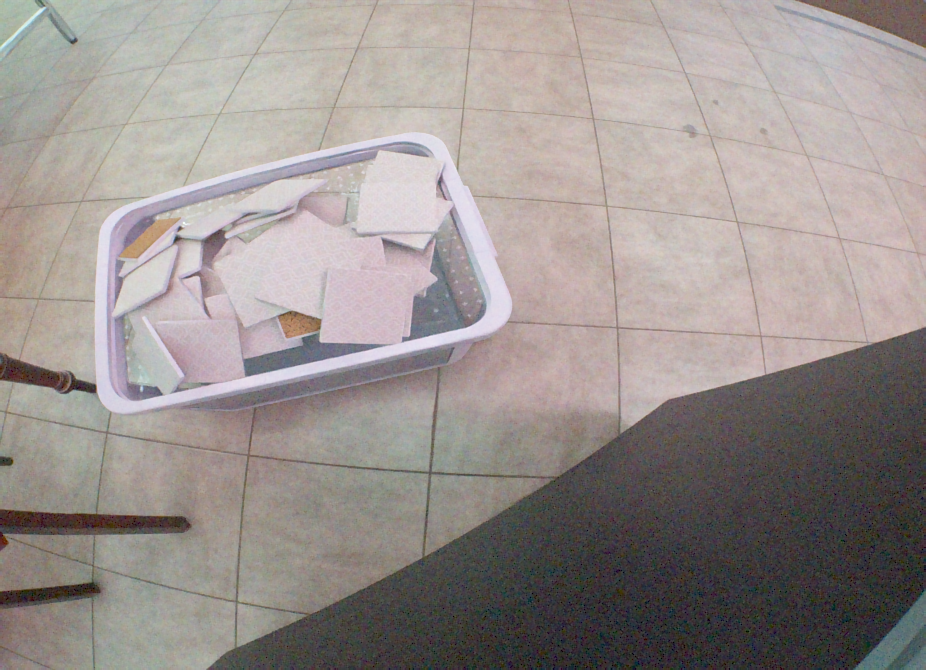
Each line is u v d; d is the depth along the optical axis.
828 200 0.943
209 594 0.638
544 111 1.009
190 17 1.223
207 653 0.595
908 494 0.126
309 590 0.650
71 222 0.904
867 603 0.095
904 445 0.155
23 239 0.891
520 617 0.246
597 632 0.183
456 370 0.787
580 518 0.385
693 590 0.172
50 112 1.067
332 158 0.637
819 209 0.930
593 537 0.319
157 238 0.547
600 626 0.187
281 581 0.654
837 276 0.864
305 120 0.997
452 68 1.067
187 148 0.974
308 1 1.223
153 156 0.969
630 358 0.796
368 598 0.497
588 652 0.169
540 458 0.735
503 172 0.937
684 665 0.124
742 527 0.198
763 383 0.408
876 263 0.881
